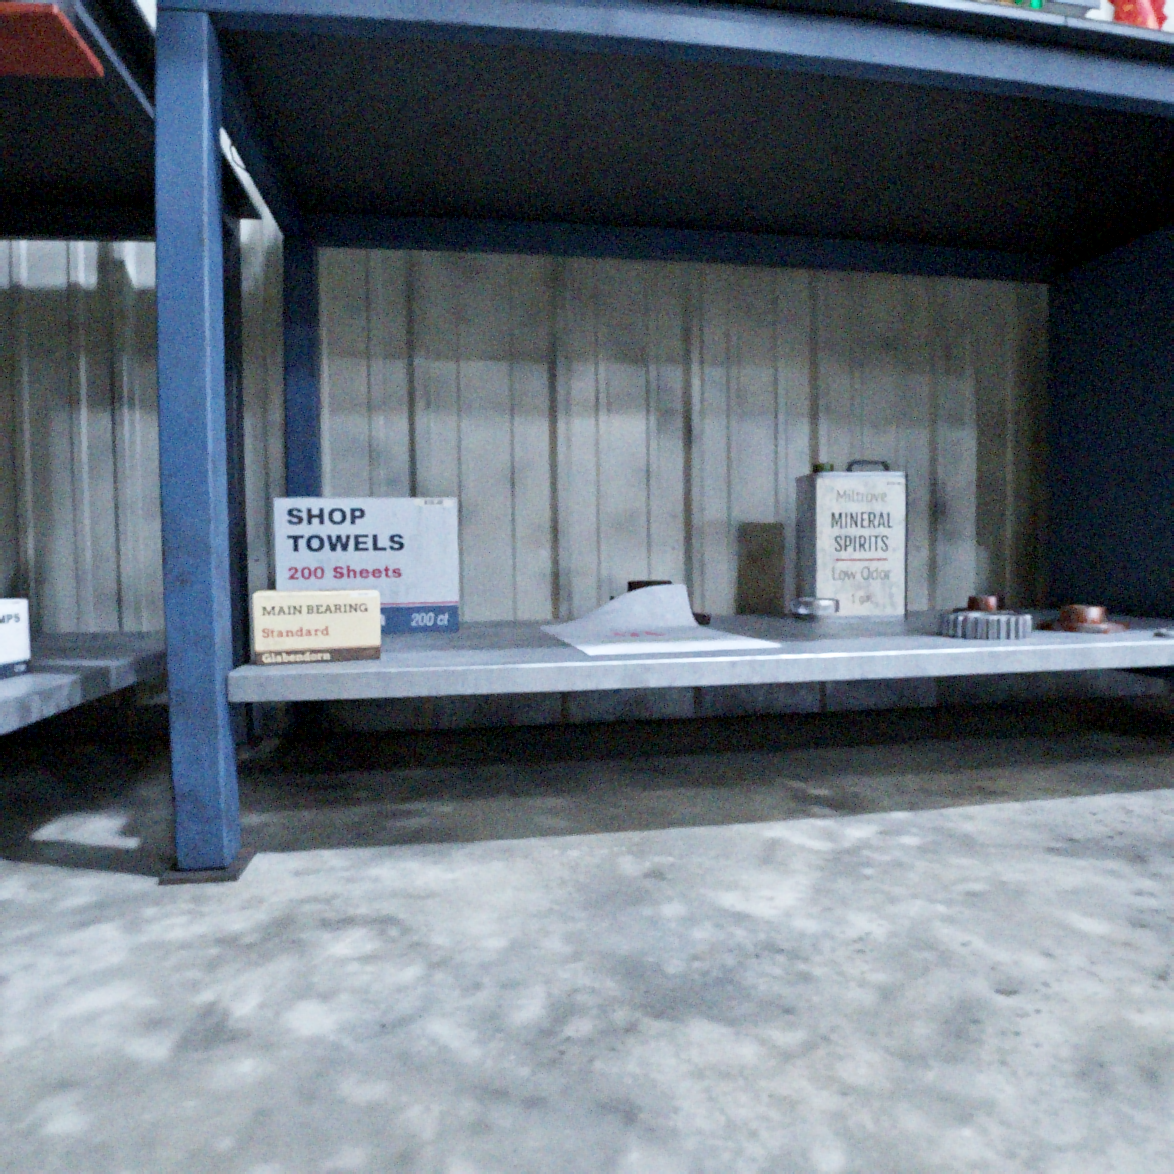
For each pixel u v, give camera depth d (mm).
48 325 1309
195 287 728
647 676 832
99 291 1319
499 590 1446
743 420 1499
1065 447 1451
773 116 1011
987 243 1433
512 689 811
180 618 741
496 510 1438
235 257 1250
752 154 1112
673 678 836
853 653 868
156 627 1360
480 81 929
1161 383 1236
